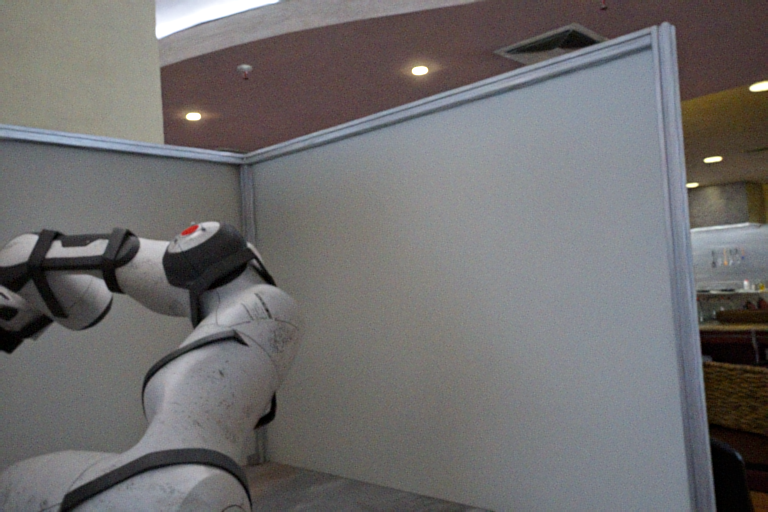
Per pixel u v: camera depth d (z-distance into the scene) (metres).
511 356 1.414
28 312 1.070
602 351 1.275
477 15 2.890
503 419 1.430
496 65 3.584
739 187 11.156
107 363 1.694
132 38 2.583
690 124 6.378
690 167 9.190
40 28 2.338
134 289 0.924
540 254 1.362
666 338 1.193
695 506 1.137
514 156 1.401
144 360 1.767
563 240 1.327
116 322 1.719
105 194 1.723
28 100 2.289
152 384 0.615
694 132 6.777
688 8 2.987
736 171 9.918
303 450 1.891
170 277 0.768
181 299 0.782
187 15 3.173
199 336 0.658
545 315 1.357
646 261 1.215
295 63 3.346
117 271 0.917
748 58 3.786
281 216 1.945
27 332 1.077
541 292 1.362
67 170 1.657
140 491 0.489
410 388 1.611
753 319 5.527
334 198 1.787
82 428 1.638
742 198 11.118
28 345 1.562
